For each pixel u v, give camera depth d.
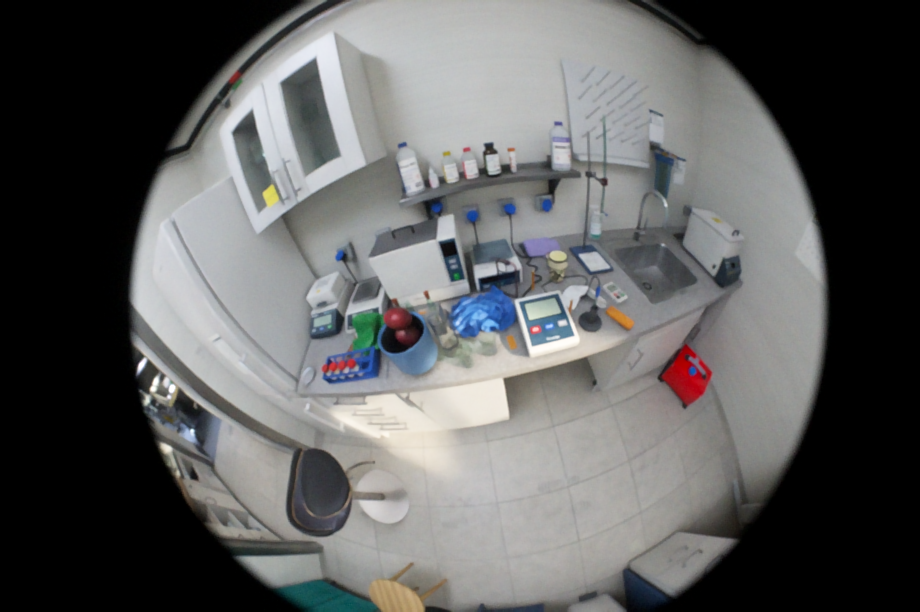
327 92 0.298
